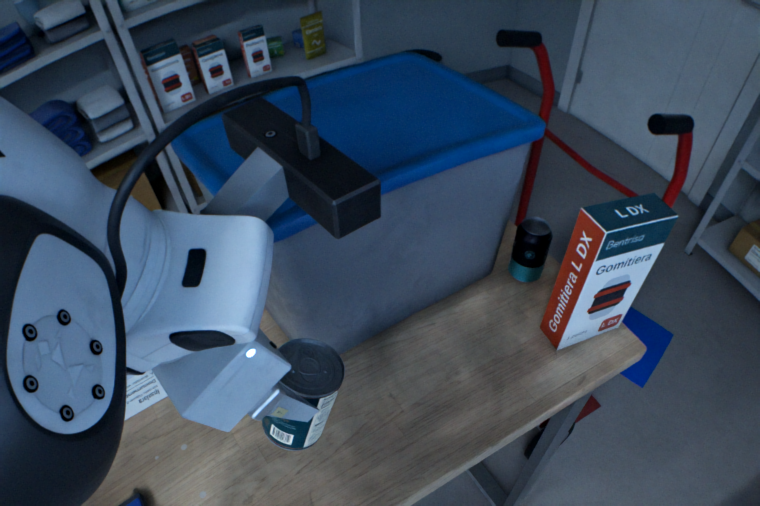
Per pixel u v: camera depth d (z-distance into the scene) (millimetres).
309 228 446
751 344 1782
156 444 643
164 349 221
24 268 113
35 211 120
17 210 113
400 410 655
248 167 221
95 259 144
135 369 234
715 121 1726
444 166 459
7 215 110
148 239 188
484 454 641
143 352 217
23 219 113
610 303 625
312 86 529
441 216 546
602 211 486
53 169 133
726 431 1631
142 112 1419
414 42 2091
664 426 1636
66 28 1061
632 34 1738
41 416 122
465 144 460
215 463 631
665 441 1615
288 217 416
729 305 1858
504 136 468
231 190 224
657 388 1693
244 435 645
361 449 635
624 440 1616
